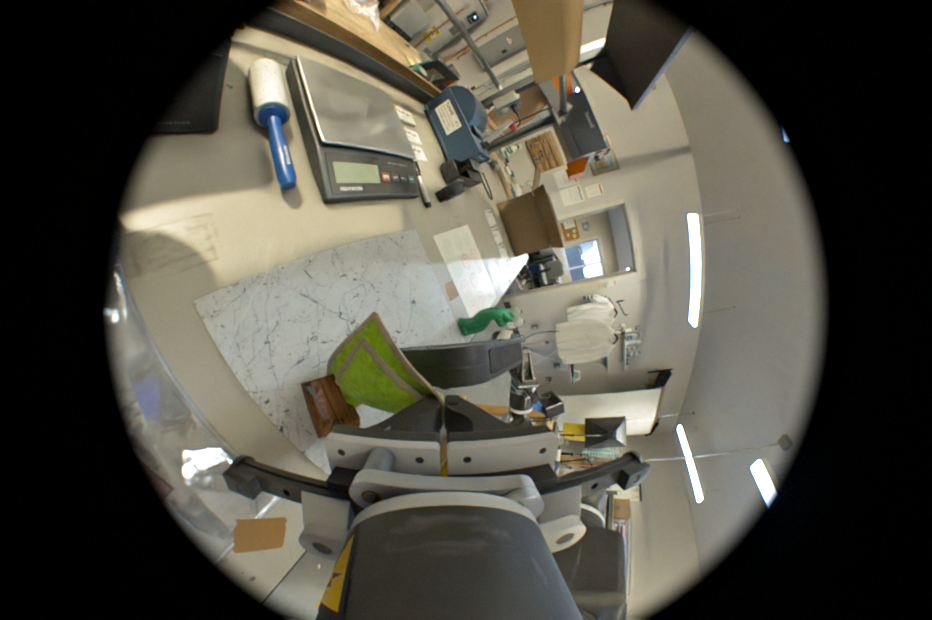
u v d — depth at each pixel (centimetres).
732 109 51.4
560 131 67.4
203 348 10.9
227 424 11.1
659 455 251.3
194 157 9.1
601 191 192.4
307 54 18.1
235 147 12.9
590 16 86.7
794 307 50.2
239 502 9.0
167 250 8.3
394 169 34.1
